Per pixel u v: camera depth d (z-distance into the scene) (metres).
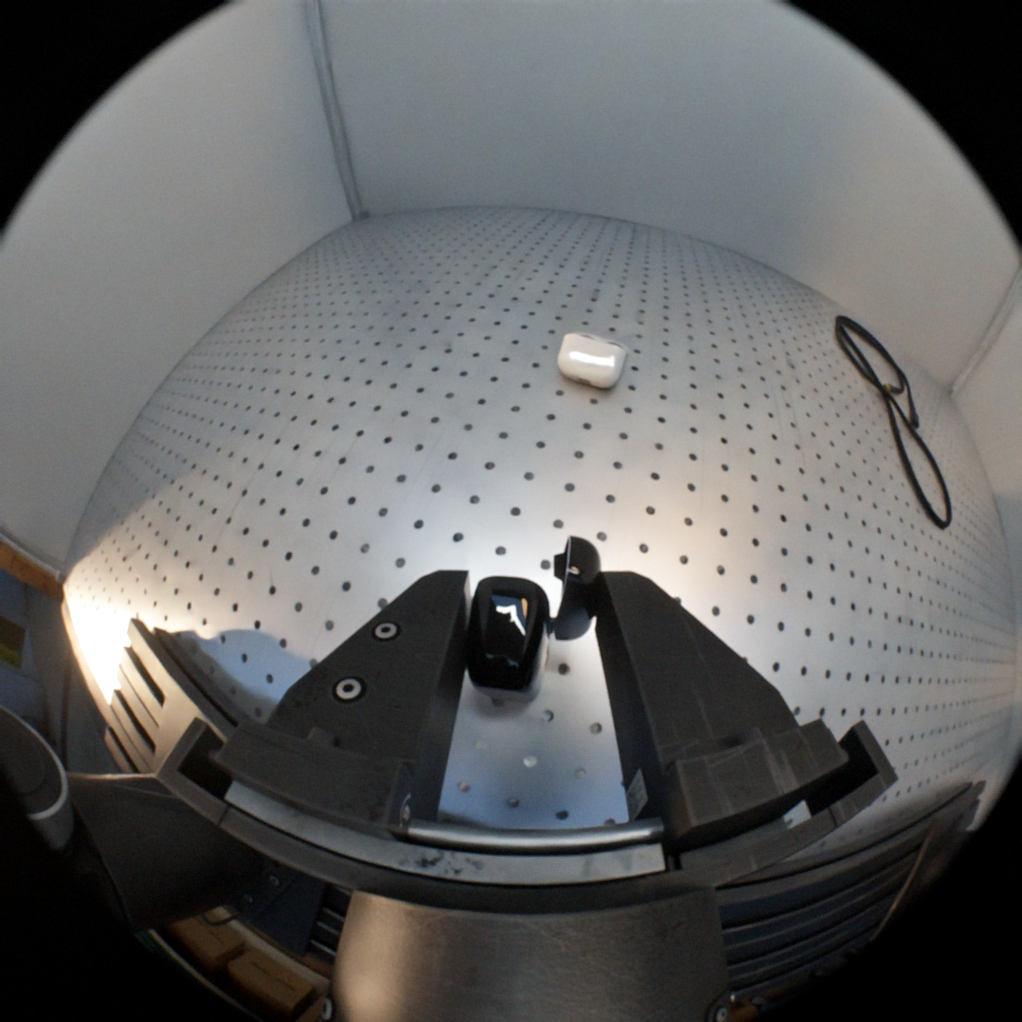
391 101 0.310
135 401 0.295
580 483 0.209
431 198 0.523
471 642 0.092
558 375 0.255
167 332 0.311
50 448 0.154
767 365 0.265
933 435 0.225
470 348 0.277
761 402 0.240
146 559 0.197
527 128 0.351
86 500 0.234
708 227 0.410
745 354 0.272
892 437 0.222
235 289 0.403
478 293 0.325
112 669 0.141
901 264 0.210
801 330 0.306
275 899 0.055
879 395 0.255
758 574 0.174
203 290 0.342
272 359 0.304
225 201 0.279
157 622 0.169
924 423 0.236
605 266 0.358
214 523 0.209
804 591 0.164
